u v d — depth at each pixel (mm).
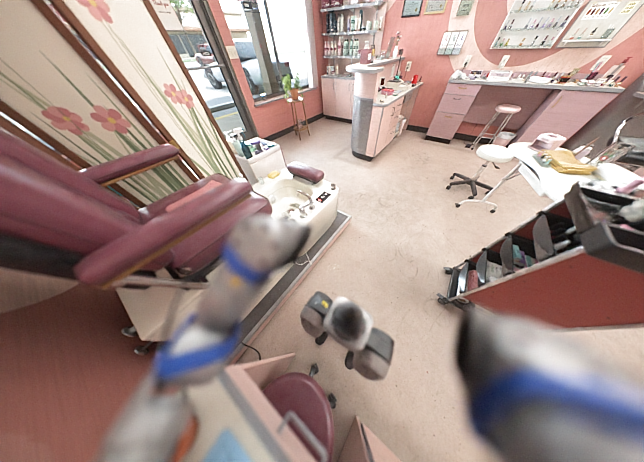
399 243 1488
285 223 176
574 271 539
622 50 1700
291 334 1045
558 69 1969
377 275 1291
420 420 796
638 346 960
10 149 420
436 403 832
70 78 608
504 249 786
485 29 2066
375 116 1998
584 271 522
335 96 3410
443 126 2667
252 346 1009
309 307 503
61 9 528
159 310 607
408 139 3015
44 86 590
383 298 1176
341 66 3225
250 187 556
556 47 1878
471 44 2201
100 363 543
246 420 258
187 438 228
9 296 520
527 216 1666
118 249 365
